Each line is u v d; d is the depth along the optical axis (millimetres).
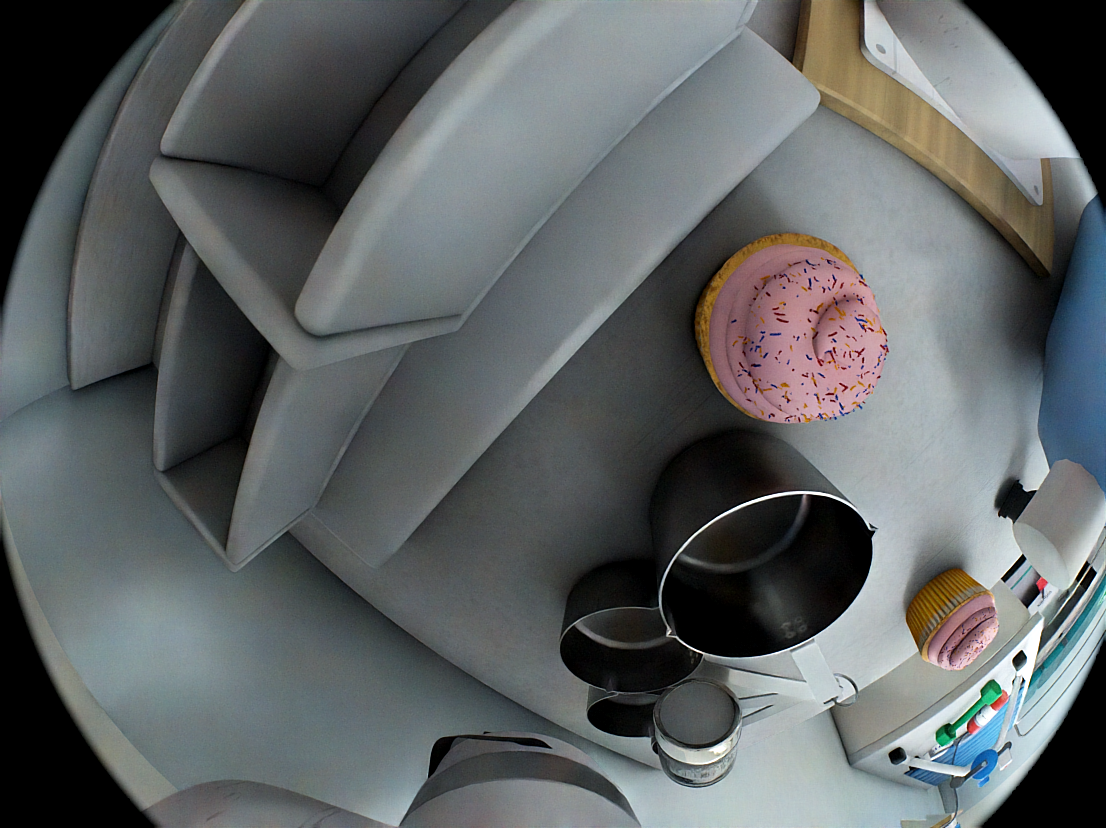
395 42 70
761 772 350
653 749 202
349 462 144
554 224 103
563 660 165
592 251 104
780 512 156
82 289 91
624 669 182
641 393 147
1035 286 93
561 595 191
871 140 97
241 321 98
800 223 115
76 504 97
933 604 146
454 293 87
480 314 115
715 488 113
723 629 134
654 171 93
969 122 65
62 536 78
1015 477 128
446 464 136
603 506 167
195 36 54
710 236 123
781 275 84
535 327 114
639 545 172
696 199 95
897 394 130
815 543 140
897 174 99
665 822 224
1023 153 52
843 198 108
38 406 83
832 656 187
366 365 100
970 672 416
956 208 96
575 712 234
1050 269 78
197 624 132
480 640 216
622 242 102
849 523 113
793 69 74
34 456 71
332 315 50
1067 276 69
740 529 161
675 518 120
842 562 118
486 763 80
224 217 51
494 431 130
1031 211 72
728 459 123
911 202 102
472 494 175
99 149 53
